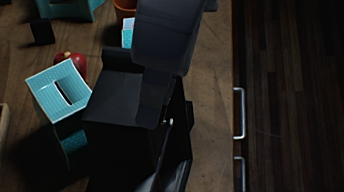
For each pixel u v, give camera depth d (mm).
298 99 2220
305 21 2462
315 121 2149
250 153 2104
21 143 1093
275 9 2530
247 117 2202
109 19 1266
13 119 1132
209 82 1120
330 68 2290
